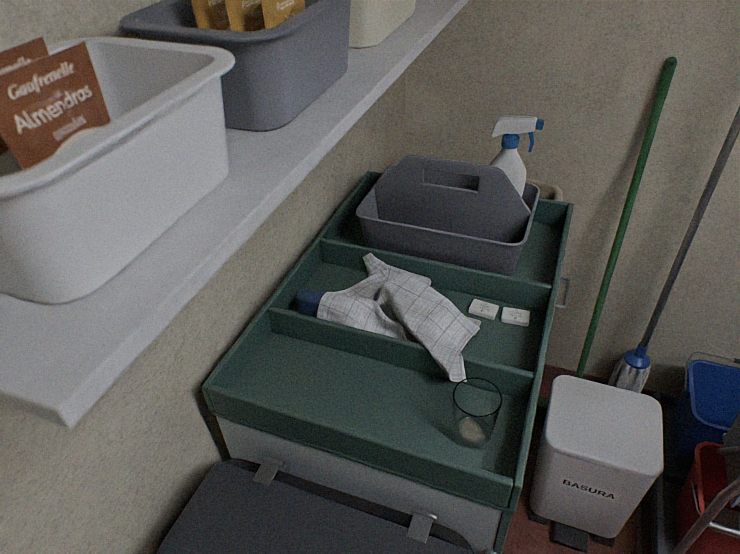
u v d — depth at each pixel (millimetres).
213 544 795
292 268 1101
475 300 1081
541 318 1054
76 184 357
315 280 1166
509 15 1431
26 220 339
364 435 794
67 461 688
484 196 1134
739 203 1514
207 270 437
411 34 867
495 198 1128
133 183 407
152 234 443
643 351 1794
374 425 881
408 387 937
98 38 527
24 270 367
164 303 395
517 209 1125
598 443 1483
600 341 1988
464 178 1266
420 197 1194
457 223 1201
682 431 1703
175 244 449
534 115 1568
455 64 1560
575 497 1606
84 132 444
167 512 924
